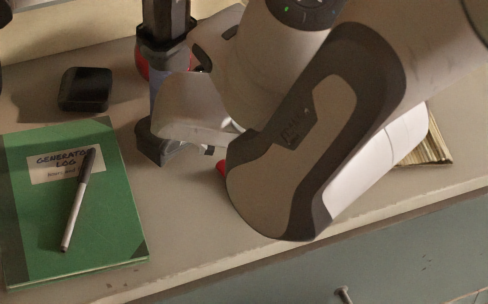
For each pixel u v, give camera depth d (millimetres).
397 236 1106
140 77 1175
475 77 1208
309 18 704
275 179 680
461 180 1093
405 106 578
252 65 762
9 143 1077
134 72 1181
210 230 1027
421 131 751
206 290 1021
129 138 1108
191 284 1013
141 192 1056
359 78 563
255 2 727
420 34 539
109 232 1003
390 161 740
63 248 979
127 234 1003
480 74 1212
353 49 557
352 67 563
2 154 1066
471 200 1114
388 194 1074
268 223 711
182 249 1009
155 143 1057
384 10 547
